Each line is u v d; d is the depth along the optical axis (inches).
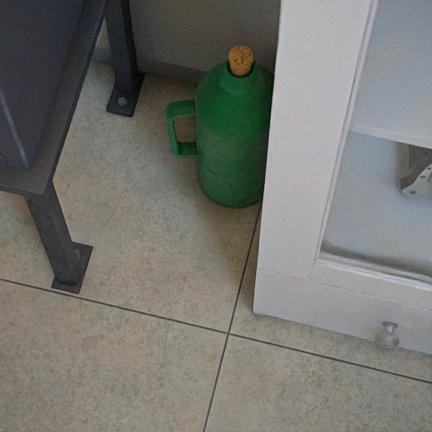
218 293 74.62
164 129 78.59
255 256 75.49
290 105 45.44
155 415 71.92
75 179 77.32
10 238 75.89
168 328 73.82
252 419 71.85
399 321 65.82
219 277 74.99
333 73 42.40
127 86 78.58
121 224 76.23
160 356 73.20
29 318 74.04
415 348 69.59
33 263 75.30
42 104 58.91
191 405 72.14
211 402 72.21
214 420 71.82
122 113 78.83
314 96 44.31
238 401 72.23
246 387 72.53
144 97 79.41
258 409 72.06
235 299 74.49
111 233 76.02
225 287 74.76
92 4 62.92
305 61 42.10
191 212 76.53
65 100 60.95
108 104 79.07
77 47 62.02
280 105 45.64
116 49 74.24
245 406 72.12
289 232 57.58
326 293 64.51
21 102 55.13
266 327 73.86
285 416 71.92
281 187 52.82
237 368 72.94
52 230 65.63
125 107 78.98
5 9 49.65
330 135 46.95
